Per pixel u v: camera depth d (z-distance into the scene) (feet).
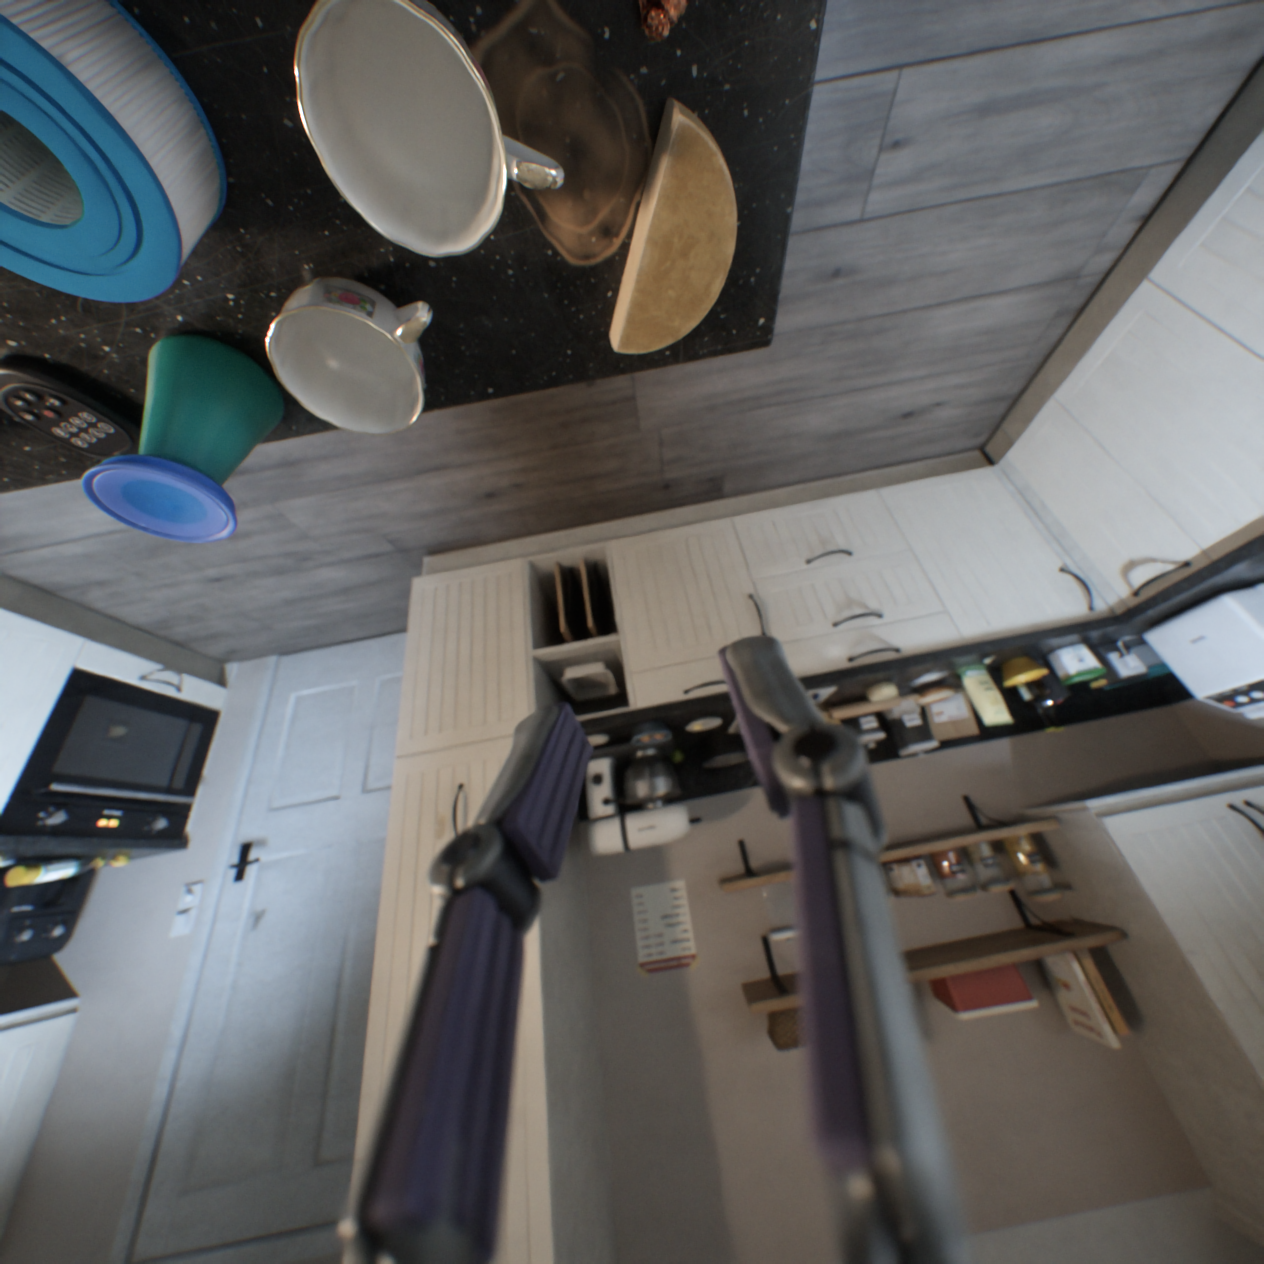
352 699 7.246
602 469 5.381
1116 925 4.548
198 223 0.785
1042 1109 4.414
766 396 4.888
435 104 0.795
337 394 1.104
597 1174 4.075
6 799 4.740
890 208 3.568
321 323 1.048
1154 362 3.961
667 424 4.983
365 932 5.664
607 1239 4.007
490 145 0.823
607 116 0.864
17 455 1.225
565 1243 3.156
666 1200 4.344
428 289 1.057
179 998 5.447
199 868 6.163
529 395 4.409
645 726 4.626
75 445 1.181
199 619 6.521
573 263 1.061
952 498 5.602
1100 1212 4.082
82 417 1.125
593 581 5.843
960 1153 4.324
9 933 5.161
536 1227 3.023
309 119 0.664
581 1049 4.306
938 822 5.657
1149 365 4.001
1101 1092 4.433
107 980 5.626
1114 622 4.598
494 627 5.290
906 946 5.102
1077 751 5.904
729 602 5.175
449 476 5.086
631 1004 5.070
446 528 5.786
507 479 5.265
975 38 2.847
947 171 3.423
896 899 5.317
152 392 0.983
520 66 0.793
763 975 5.090
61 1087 5.160
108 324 1.010
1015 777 5.822
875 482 6.131
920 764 5.995
